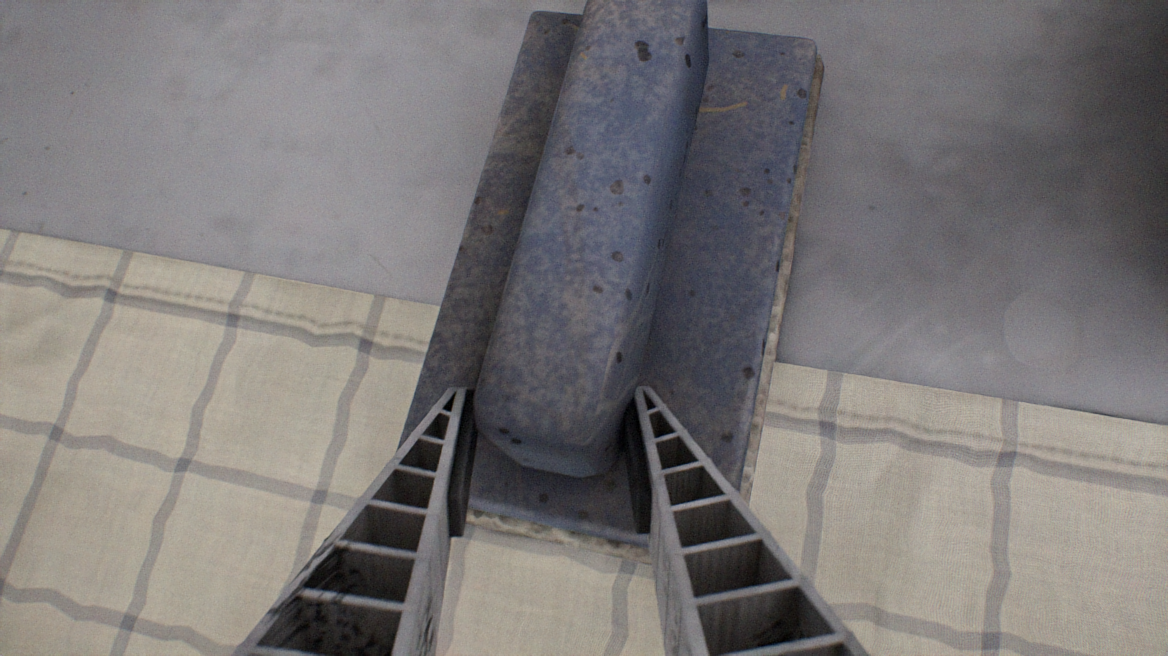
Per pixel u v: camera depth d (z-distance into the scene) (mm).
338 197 202
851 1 199
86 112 221
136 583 178
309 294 194
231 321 194
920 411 166
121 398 192
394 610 94
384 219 198
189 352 193
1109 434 160
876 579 158
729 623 98
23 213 213
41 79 226
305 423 184
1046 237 175
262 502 180
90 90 223
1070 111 183
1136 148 178
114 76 223
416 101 207
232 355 191
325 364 188
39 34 232
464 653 164
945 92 189
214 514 180
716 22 202
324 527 176
